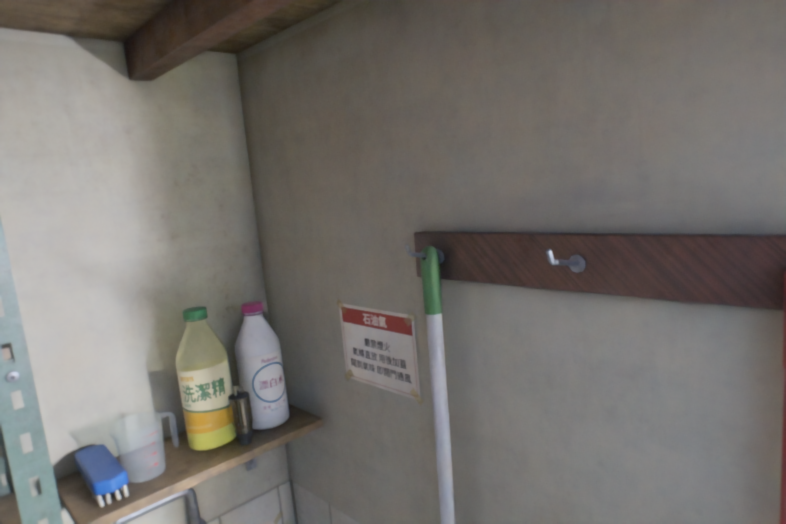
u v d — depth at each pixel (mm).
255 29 982
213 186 1120
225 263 1148
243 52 1115
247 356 1044
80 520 808
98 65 957
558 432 705
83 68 941
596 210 616
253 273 1196
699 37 510
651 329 592
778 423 516
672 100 537
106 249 981
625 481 645
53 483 573
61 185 926
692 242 529
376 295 932
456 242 755
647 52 547
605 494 668
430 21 745
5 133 867
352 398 1038
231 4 684
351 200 938
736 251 502
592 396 659
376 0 813
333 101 928
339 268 997
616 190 595
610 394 641
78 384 959
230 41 1043
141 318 1031
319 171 992
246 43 1068
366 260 936
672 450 597
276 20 942
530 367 721
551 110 635
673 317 572
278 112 1057
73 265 945
